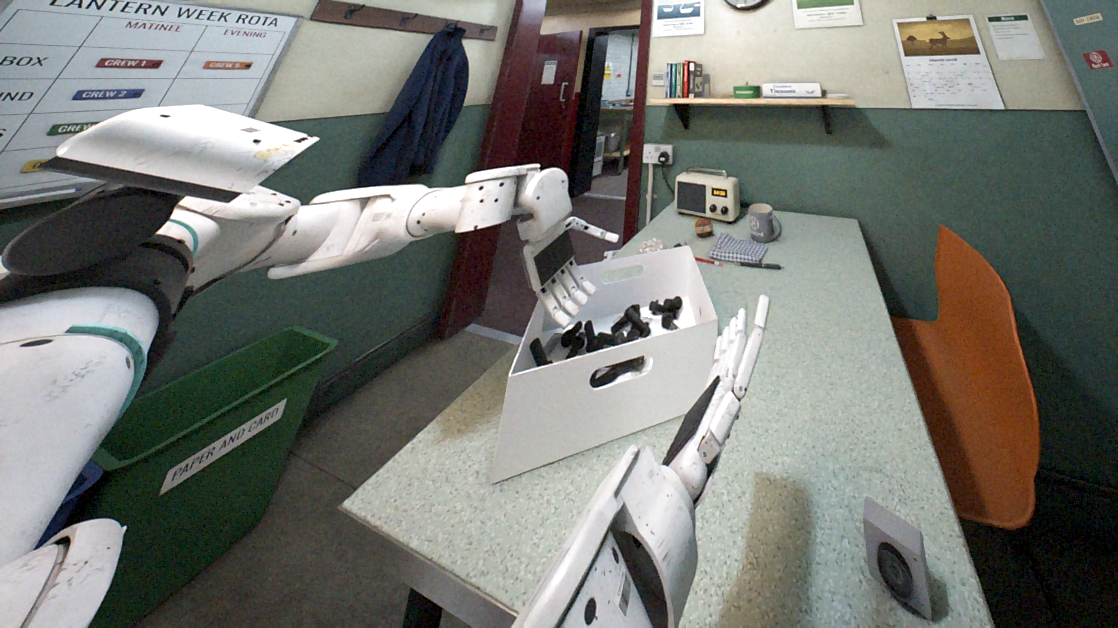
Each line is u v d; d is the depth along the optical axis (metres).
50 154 0.727
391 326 1.255
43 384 0.134
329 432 1.001
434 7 1.533
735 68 1.404
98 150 0.191
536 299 1.596
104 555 0.110
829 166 1.169
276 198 0.386
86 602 0.102
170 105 0.869
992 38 1.157
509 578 0.312
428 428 0.449
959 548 0.328
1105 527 0.742
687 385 0.474
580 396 0.435
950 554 0.324
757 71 1.371
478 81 1.695
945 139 1.096
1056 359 0.858
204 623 0.649
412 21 1.425
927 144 1.106
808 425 0.445
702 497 0.251
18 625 0.096
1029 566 0.707
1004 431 0.618
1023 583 0.683
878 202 1.090
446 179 1.498
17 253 0.171
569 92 3.157
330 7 1.182
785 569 0.315
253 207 0.343
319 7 1.155
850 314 0.652
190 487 0.712
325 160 1.138
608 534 0.219
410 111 1.315
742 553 0.326
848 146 1.174
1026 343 0.884
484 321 1.455
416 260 1.354
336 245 0.492
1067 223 0.941
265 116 1.024
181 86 0.887
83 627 0.099
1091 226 0.925
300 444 0.969
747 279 0.770
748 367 0.307
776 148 1.243
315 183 1.109
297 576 0.709
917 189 1.071
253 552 0.746
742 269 0.811
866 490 0.375
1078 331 0.864
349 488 0.862
